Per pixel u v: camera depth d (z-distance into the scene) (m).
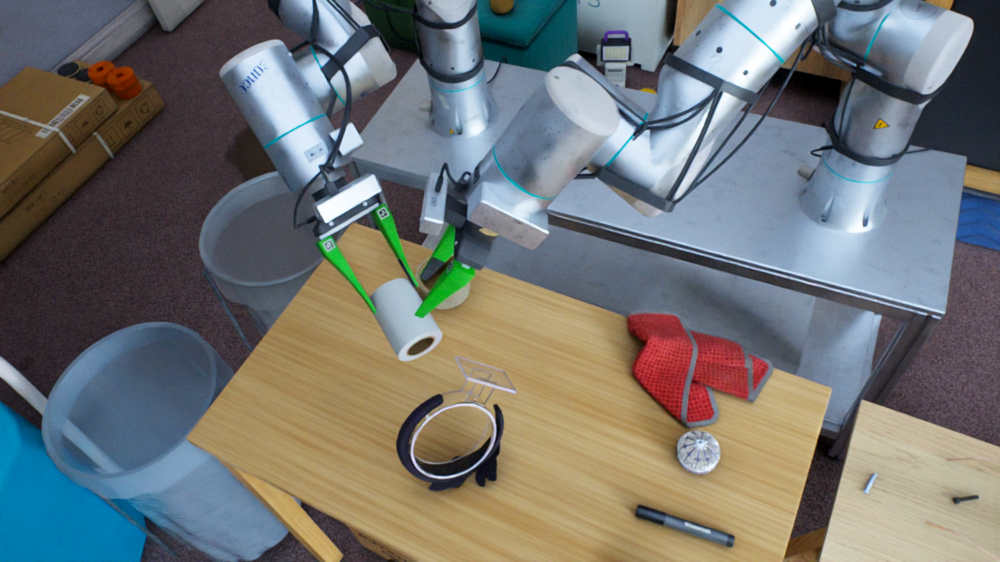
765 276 1.401
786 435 1.117
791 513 1.049
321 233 1.045
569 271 1.916
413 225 2.406
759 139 1.564
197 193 2.598
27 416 2.132
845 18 1.080
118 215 2.574
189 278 2.373
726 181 1.506
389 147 1.668
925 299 1.299
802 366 1.802
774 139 1.560
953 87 2.034
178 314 2.292
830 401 1.742
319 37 1.089
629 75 2.725
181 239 2.476
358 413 1.213
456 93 1.576
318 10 1.078
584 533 1.063
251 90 0.990
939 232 1.378
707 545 1.036
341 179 1.056
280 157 1.017
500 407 1.193
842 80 2.472
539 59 2.431
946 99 2.069
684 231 1.442
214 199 2.571
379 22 2.893
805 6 0.809
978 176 2.178
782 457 1.097
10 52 2.756
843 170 1.312
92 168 2.686
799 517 1.745
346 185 1.016
